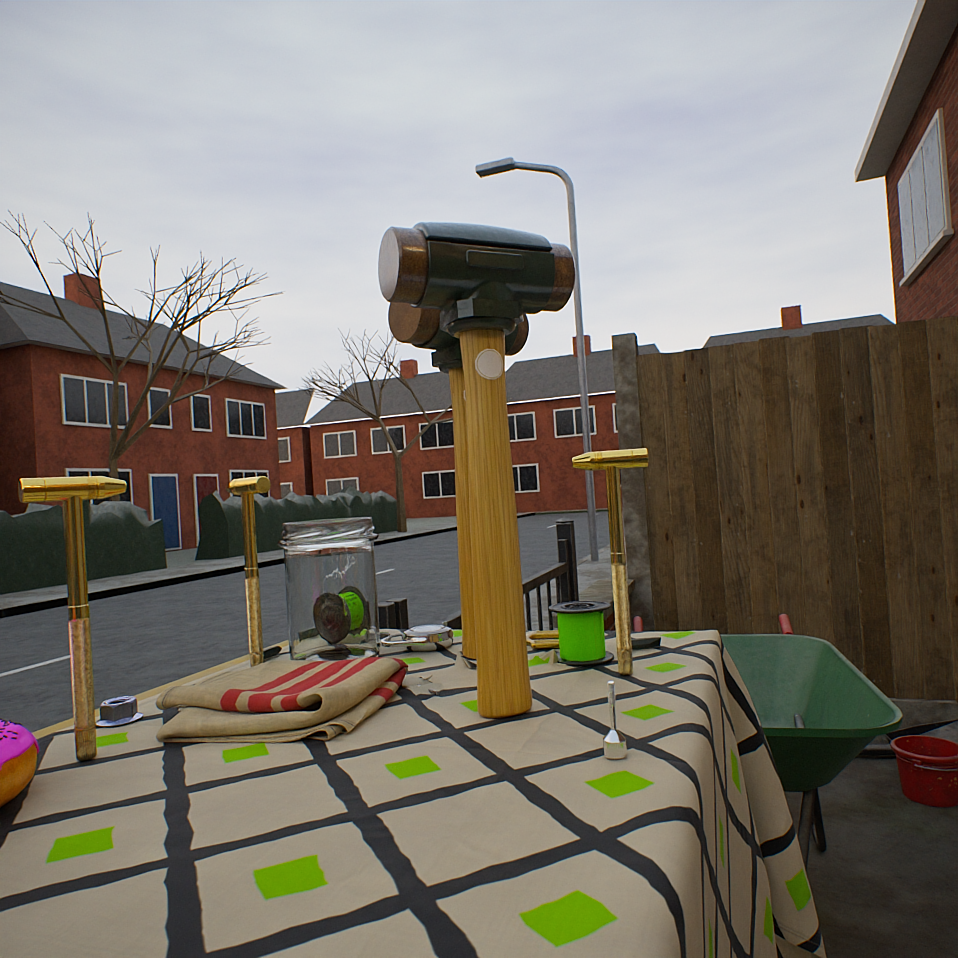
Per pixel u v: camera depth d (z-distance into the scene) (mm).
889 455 2755
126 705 479
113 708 474
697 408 3005
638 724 412
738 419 2943
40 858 296
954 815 2134
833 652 1932
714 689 494
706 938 304
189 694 469
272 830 308
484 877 260
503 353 452
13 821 335
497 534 440
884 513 2759
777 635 2165
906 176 8186
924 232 7608
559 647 576
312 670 514
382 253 438
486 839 289
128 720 477
